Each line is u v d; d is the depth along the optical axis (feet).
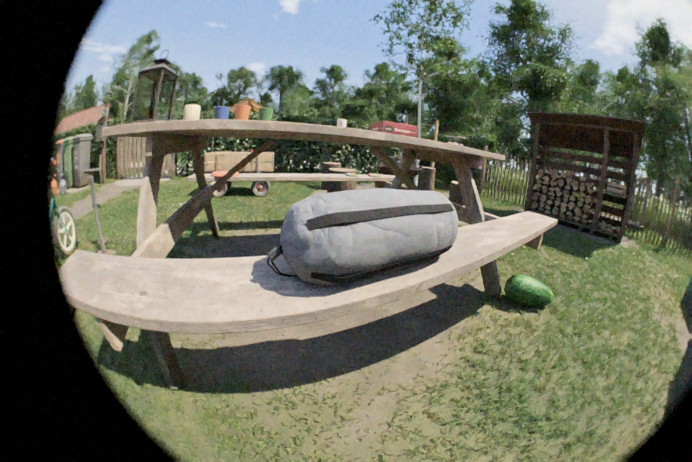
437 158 4.555
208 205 3.337
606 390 0.840
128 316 0.264
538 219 3.066
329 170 7.608
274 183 11.040
